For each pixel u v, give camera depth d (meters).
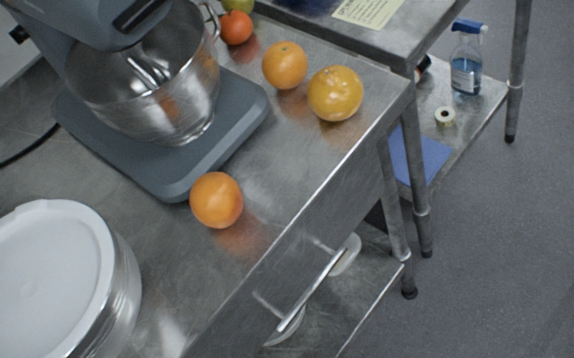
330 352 1.319
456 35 2.155
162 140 0.828
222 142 0.876
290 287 0.907
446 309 1.576
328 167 0.850
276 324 0.927
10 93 1.079
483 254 1.639
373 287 1.383
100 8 0.628
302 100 0.941
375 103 0.898
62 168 0.991
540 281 1.555
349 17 1.027
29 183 0.990
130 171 0.894
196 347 0.759
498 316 1.530
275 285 0.864
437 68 1.732
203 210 0.780
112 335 0.690
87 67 0.857
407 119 1.138
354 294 1.385
